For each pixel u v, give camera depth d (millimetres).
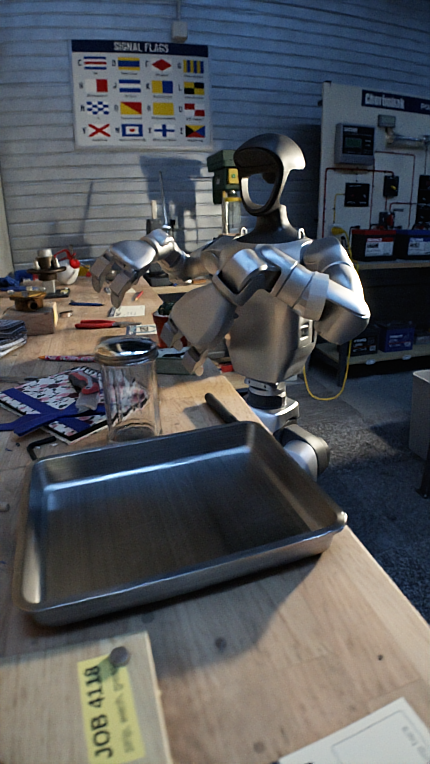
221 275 626
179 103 2736
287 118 2978
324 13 2786
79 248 2882
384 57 3007
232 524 404
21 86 2446
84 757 201
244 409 642
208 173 2957
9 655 275
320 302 599
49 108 2529
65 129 2601
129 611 314
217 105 2813
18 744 204
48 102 2515
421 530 1658
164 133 2777
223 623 304
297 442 926
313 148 3105
